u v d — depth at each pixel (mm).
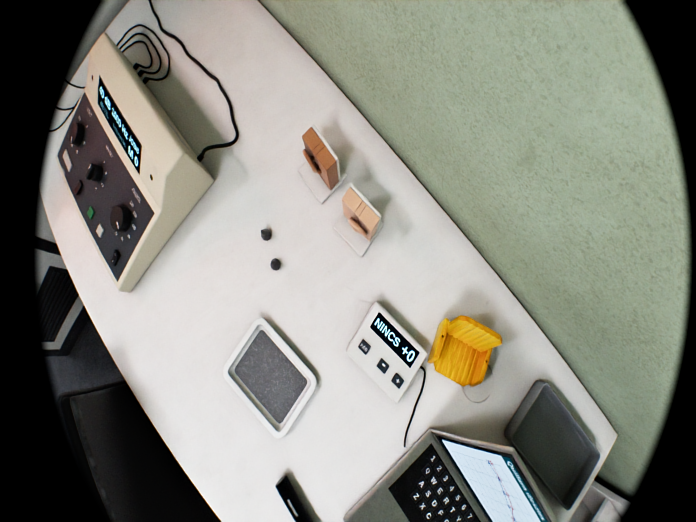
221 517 533
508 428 556
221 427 554
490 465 411
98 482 404
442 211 617
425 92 426
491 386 578
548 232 399
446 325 555
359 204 515
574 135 274
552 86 261
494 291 600
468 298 597
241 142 622
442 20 316
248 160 618
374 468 554
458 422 569
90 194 544
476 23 285
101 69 504
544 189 355
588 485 557
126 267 532
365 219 513
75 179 551
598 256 343
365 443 560
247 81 639
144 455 556
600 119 240
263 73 642
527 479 347
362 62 506
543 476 556
